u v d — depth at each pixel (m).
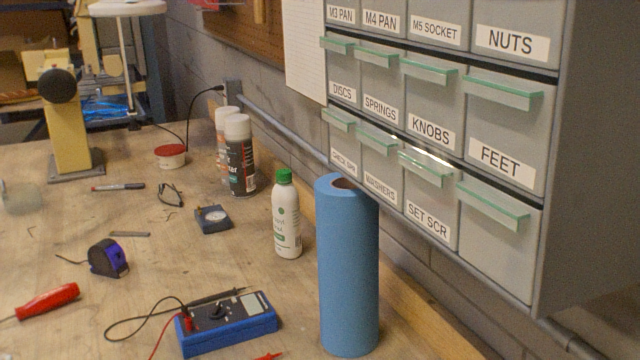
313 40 1.008
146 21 2.166
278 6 1.175
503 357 0.703
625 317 0.518
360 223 0.731
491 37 0.408
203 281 1.011
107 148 1.770
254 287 0.987
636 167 0.412
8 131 4.031
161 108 2.294
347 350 0.800
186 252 1.115
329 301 0.783
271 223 1.228
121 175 1.537
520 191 0.408
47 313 0.930
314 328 0.872
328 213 0.732
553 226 0.392
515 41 0.386
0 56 2.859
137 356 0.821
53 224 1.254
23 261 1.099
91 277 1.035
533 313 0.418
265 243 1.141
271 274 1.027
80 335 0.872
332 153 0.727
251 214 1.275
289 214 1.041
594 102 0.371
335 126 0.672
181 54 2.603
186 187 1.441
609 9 0.350
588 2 0.340
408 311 0.867
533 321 0.606
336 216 0.727
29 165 1.637
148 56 2.209
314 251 1.104
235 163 1.327
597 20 0.348
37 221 1.271
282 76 1.310
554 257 0.404
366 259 0.755
